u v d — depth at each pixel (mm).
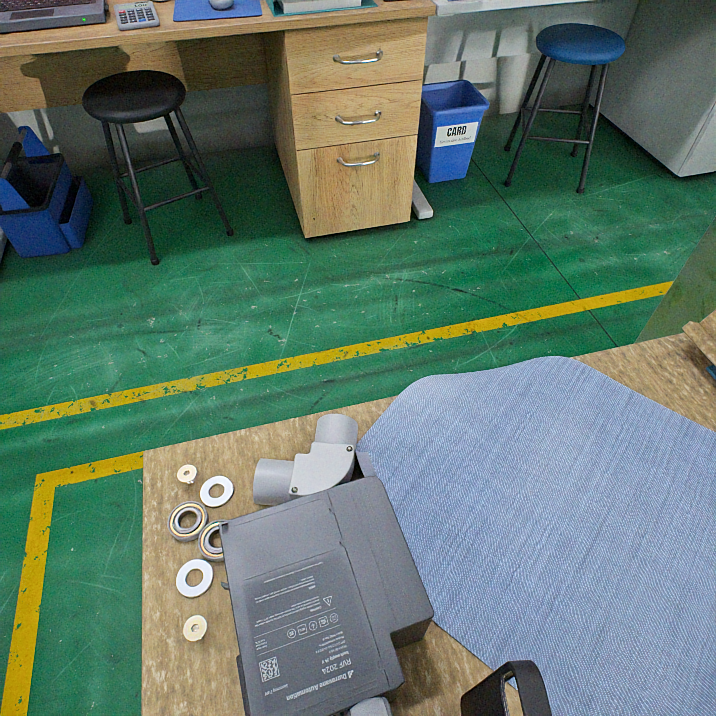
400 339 1597
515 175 2195
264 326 1636
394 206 1867
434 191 2120
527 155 2300
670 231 1942
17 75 1786
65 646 1060
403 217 1916
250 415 1420
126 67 1851
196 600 370
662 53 2085
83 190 1981
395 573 320
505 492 417
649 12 2106
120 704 995
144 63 1856
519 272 1796
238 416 1418
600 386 485
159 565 386
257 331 1622
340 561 325
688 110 2020
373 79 1503
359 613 305
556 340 1592
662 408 473
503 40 2122
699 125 1987
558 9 2084
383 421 465
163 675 341
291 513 345
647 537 393
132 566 1162
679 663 337
